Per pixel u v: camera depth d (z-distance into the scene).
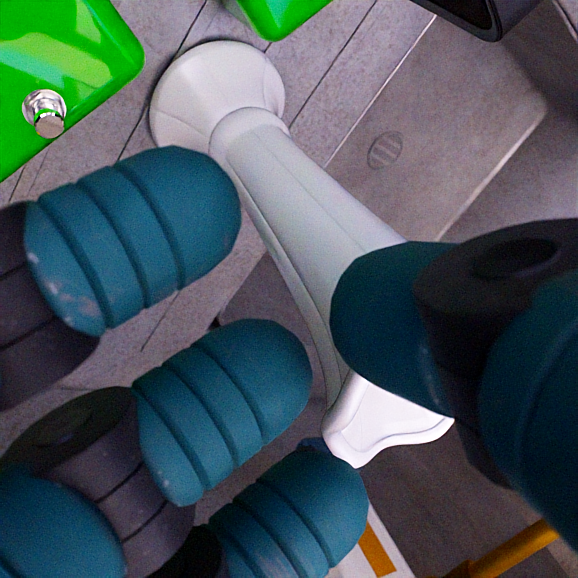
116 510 0.081
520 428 0.056
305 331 0.537
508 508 0.682
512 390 0.058
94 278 0.078
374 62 0.329
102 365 0.407
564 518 0.050
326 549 0.108
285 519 0.106
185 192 0.086
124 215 0.080
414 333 0.082
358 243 0.187
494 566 0.426
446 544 0.540
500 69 0.611
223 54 0.268
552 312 0.058
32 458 0.082
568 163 0.675
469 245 0.086
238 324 0.104
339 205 0.204
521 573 0.579
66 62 0.198
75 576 0.071
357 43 0.312
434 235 0.789
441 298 0.072
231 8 0.245
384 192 0.669
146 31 0.254
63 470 0.077
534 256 0.071
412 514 0.546
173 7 0.252
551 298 0.059
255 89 0.273
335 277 0.182
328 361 0.176
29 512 0.072
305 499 0.109
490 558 0.430
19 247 0.073
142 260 0.082
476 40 0.564
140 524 0.084
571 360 0.051
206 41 0.271
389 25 0.315
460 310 0.067
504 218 0.727
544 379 0.055
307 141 0.349
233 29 0.273
